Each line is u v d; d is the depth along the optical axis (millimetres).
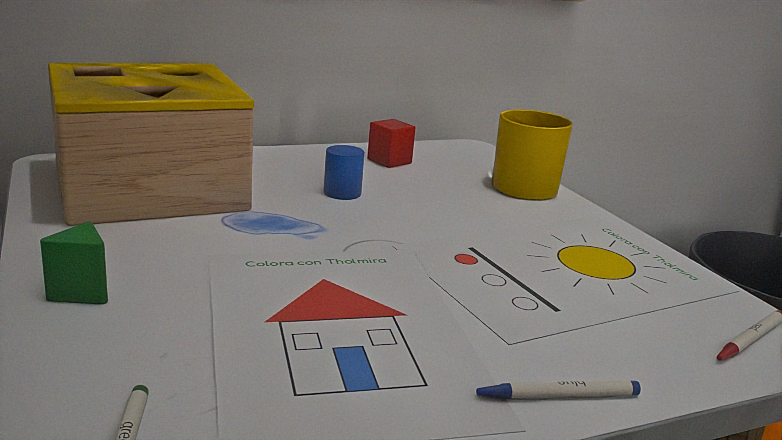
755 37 1032
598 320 474
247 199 589
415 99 868
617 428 371
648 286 528
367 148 788
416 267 521
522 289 506
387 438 347
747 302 520
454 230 596
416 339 432
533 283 516
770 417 419
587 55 936
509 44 887
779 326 490
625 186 1047
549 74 925
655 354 442
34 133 724
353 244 553
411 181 699
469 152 808
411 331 440
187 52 749
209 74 628
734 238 1103
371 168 725
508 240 584
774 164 1147
